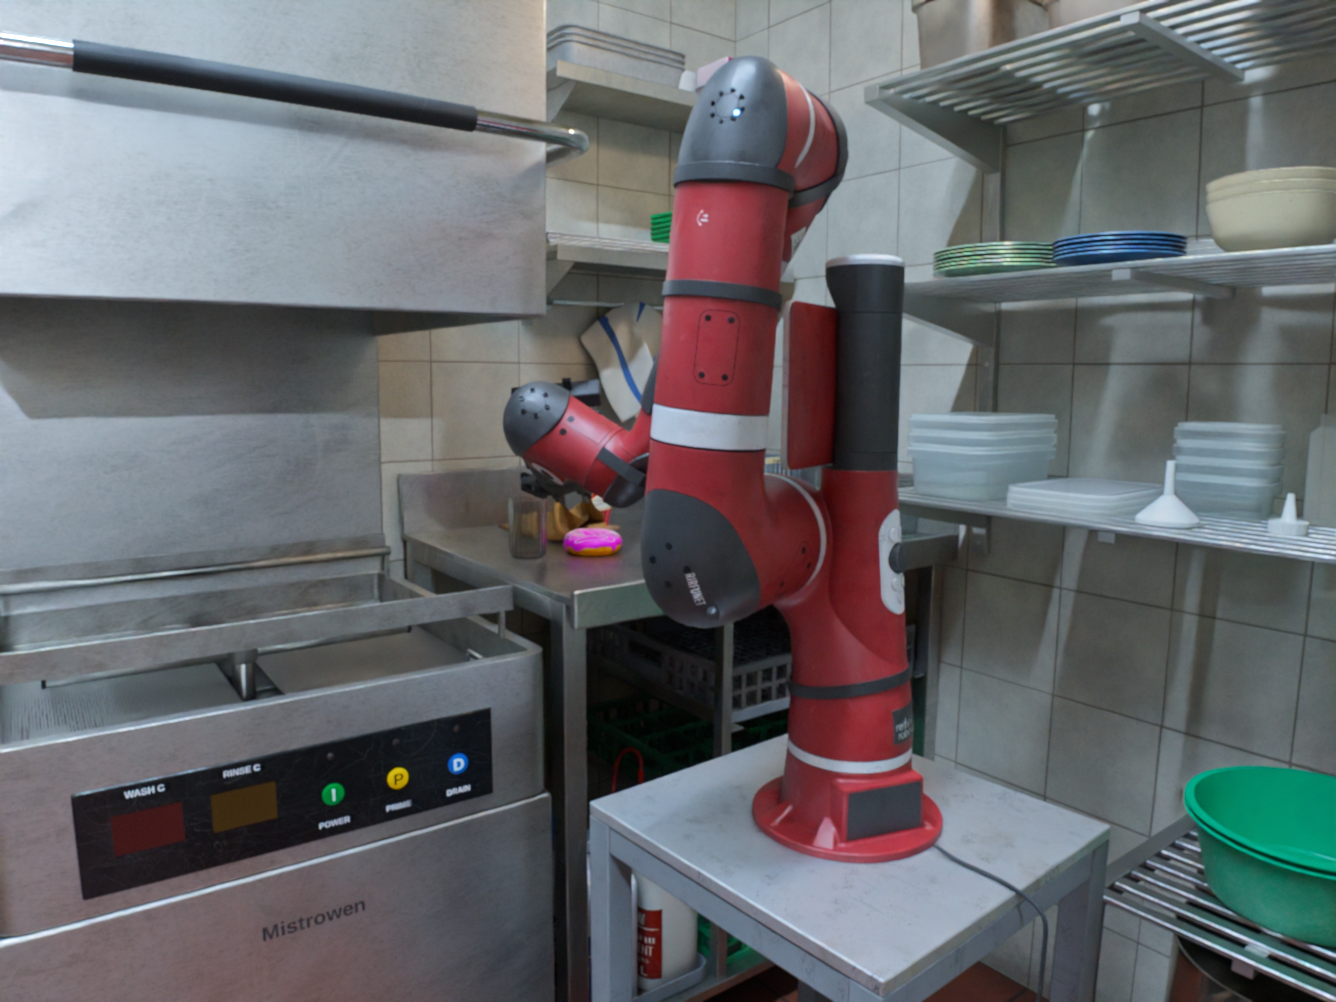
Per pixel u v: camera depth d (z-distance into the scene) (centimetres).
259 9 93.1
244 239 94.9
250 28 92.8
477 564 152.0
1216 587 139.5
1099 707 156.7
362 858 109.7
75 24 83.4
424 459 184.5
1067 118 153.8
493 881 121.0
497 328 191.1
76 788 90.3
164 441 149.5
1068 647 160.9
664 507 81.0
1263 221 103.4
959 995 169.5
